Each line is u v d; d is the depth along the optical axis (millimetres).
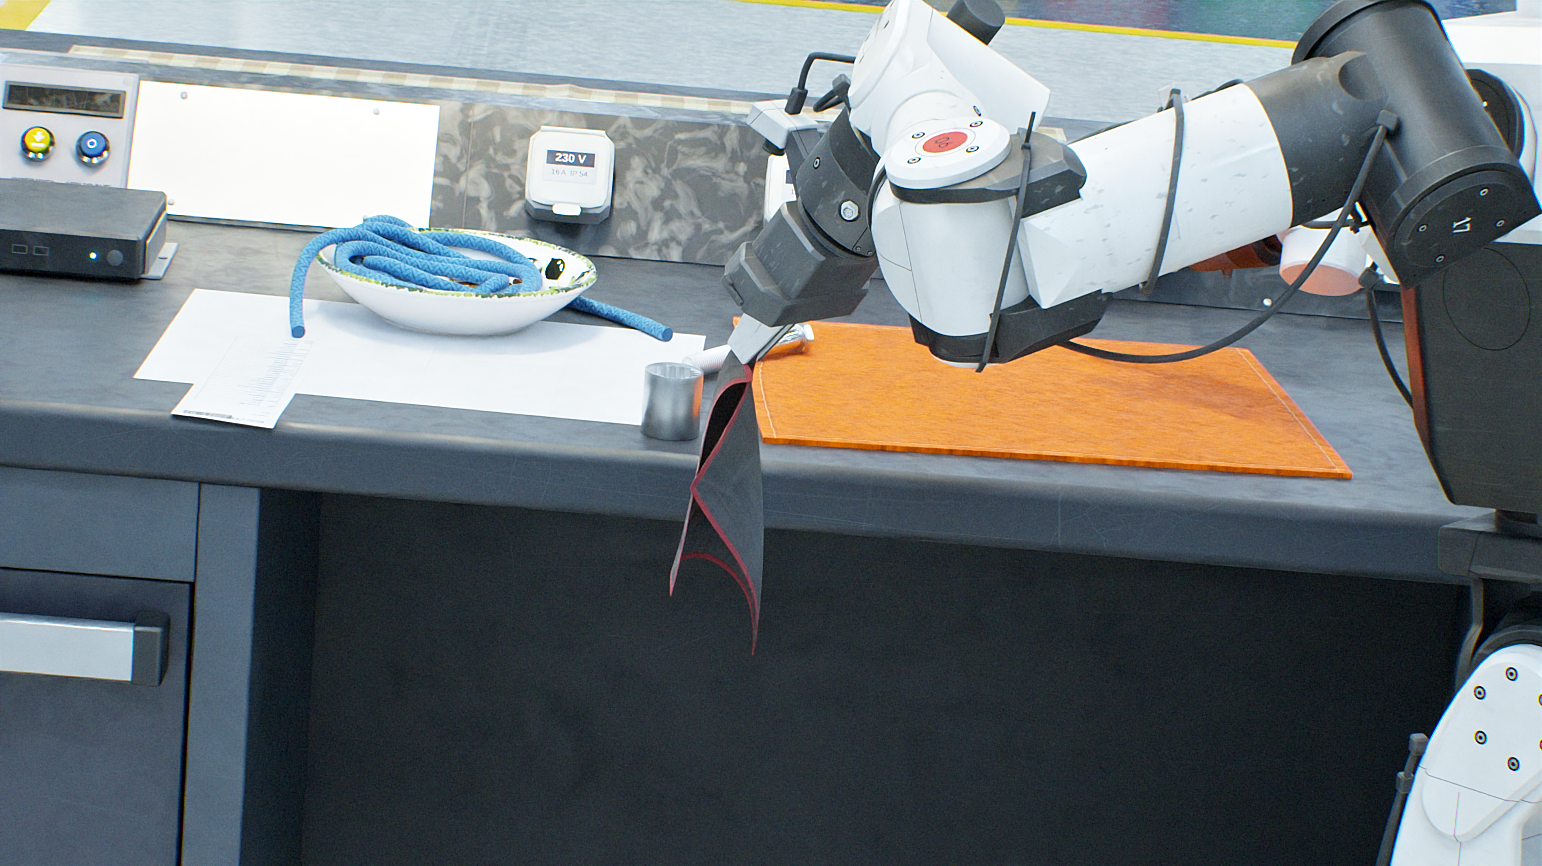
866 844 4005
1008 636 3960
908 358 3575
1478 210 2665
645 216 3871
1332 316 3873
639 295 3725
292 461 3242
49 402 3237
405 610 3948
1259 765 3991
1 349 3369
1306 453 3392
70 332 3438
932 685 3970
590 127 3901
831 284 3017
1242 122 2664
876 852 4007
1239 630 3960
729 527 3062
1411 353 2890
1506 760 2881
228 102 3888
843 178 2950
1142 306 3851
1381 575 3273
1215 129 2663
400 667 3961
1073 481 3270
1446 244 2682
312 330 3506
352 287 3506
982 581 3947
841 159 2949
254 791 3411
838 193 2955
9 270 3616
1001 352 2685
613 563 3940
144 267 3633
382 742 3977
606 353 3519
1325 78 2678
